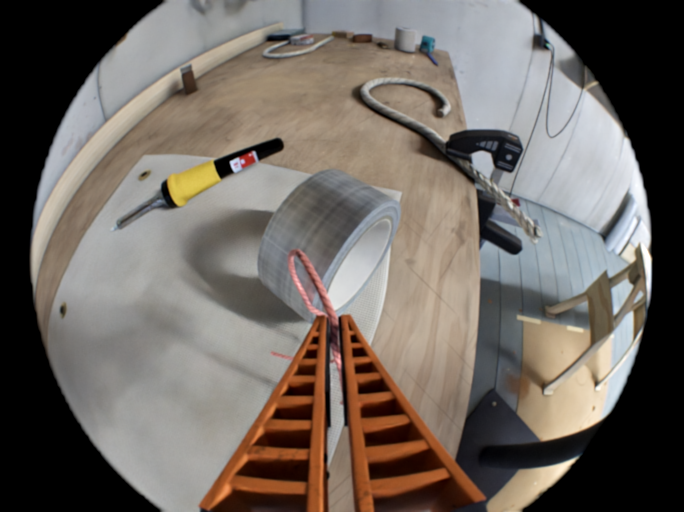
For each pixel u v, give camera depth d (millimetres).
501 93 1119
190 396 192
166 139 415
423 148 386
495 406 901
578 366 753
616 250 1359
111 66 289
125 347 207
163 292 246
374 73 576
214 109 469
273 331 231
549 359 1002
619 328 1024
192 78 514
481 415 886
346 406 66
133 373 194
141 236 286
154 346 213
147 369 199
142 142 421
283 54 657
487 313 1155
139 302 237
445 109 446
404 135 405
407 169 355
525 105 1105
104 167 388
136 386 188
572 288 1220
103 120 377
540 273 1278
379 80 514
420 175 349
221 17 572
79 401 150
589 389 855
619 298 1155
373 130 409
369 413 61
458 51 1021
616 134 779
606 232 1434
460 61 1066
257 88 520
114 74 324
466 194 333
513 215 310
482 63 1023
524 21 637
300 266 163
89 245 277
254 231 291
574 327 1082
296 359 78
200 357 213
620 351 922
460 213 313
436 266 272
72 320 211
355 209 163
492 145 319
